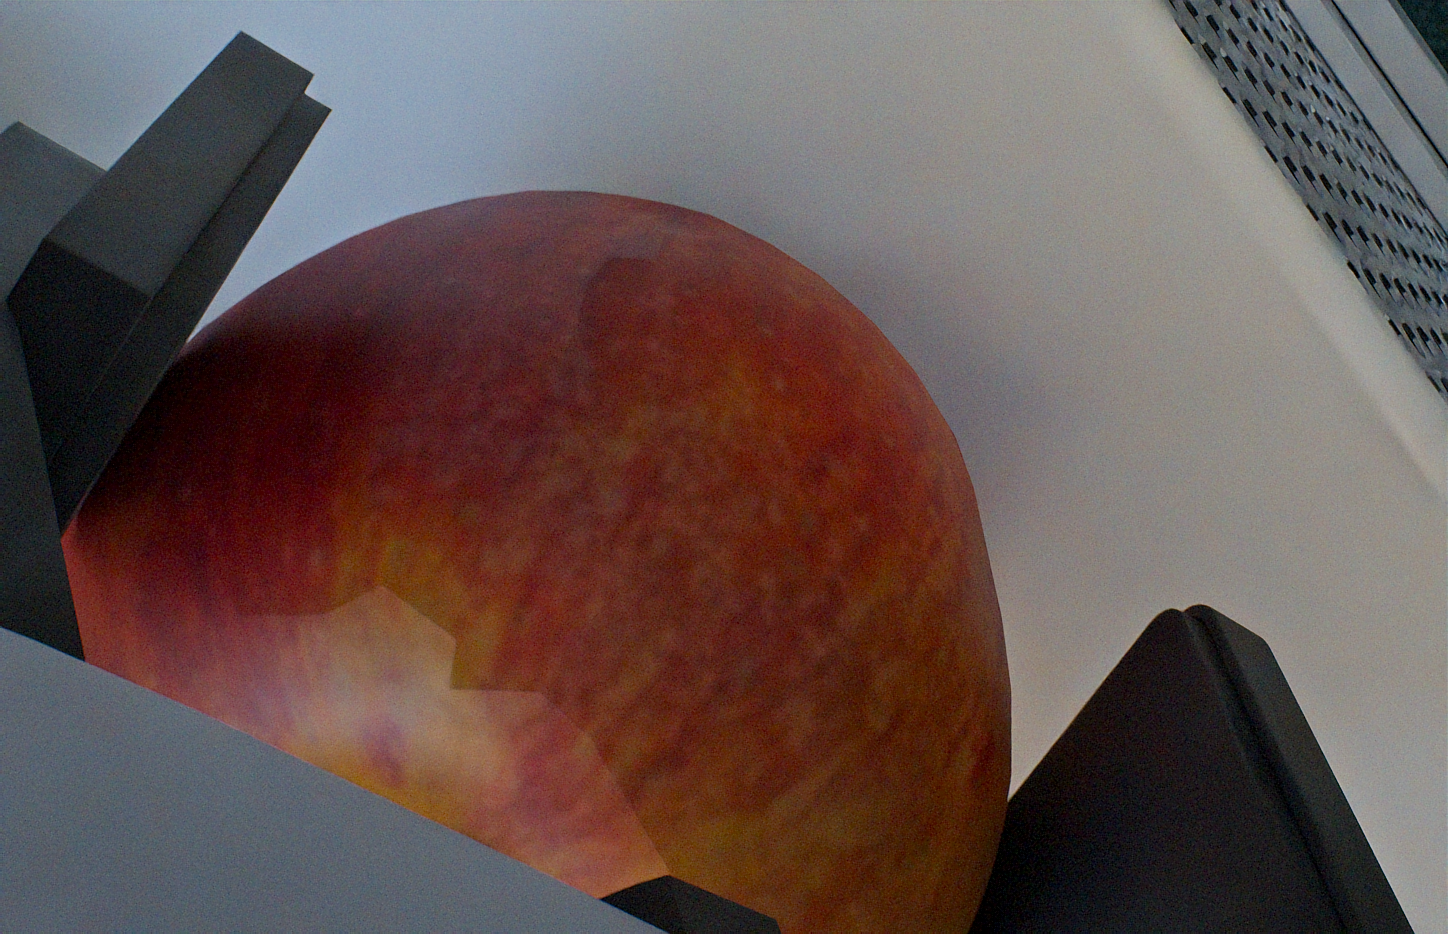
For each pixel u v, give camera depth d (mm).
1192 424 162
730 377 116
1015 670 171
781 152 161
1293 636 166
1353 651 165
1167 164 156
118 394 85
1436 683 165
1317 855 112
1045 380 163
